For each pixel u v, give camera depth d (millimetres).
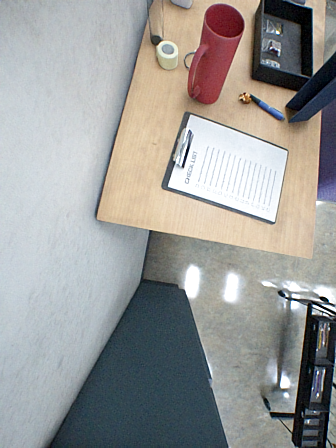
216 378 1052
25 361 145
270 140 273
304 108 244
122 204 236
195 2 281
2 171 98
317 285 1191
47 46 110
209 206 250
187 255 1098
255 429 1052
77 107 155
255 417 1058
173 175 243
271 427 1065
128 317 566
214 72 207
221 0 288
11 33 87
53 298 173
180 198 246
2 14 81
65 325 207
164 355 418
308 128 284
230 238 250
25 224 123
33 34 99
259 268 1148
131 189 239
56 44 117
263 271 1150
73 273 207
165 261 1079
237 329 1095
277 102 281
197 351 455
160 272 1070
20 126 104
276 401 1084
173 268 1081
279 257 1173
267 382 1088
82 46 144
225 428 1031
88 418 248
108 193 235
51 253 159
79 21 134
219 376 1055
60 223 165
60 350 203
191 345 477
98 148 212
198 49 179
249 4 295
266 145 266
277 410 1079
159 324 560
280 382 1098
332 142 321
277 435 1065
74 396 270
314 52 303
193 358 425
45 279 156
